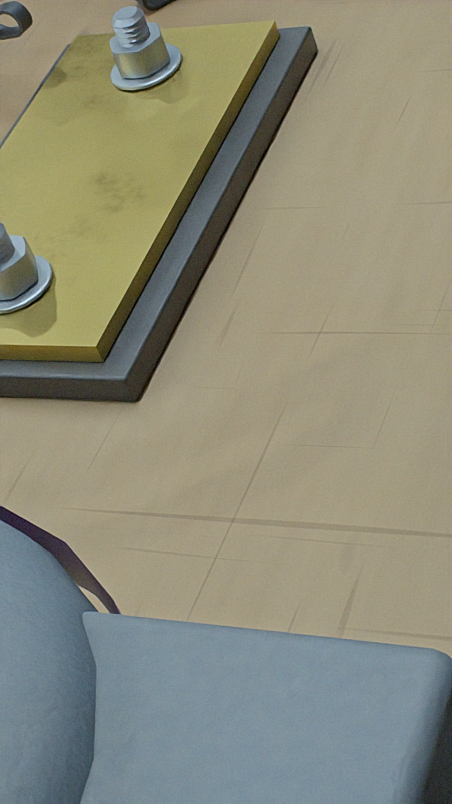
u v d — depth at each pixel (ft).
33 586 0.575
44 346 1.244
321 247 1.297
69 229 1.344
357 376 1.176
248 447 1.157
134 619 0.569
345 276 1.262
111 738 0.533
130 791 0.516
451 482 1.075
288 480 1.122
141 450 1.190
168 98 1.445
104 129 1.440
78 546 1.138
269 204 1.360
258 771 0.507
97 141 1.429
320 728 0.511
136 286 1.274
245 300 1.278
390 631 1.002
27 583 0.574
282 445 1.148
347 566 1.050
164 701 0.538
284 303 1.261
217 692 0.534
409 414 1.132
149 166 1.376
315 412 1.162
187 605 1.068
